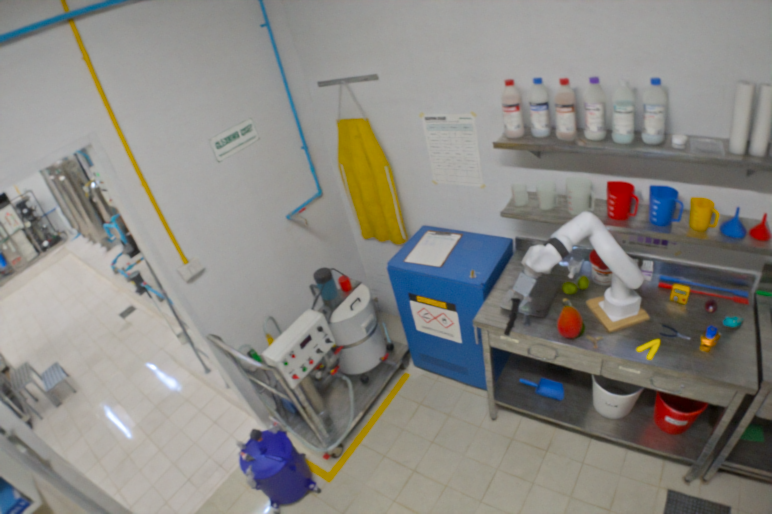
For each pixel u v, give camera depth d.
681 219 1.507
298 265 2.600
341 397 2.513
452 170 2.178
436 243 2.326
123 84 1.556
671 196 1.495
